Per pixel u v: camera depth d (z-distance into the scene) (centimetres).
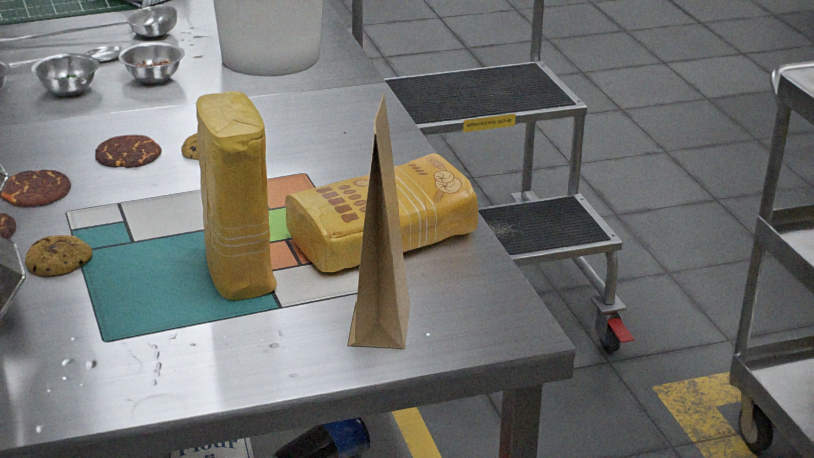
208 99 153.6
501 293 159.3
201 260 165.1
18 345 148.6
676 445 257.1
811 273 220.4
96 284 159.9
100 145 191.2
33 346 148.4
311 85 213.6
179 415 137.8
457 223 168.1
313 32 217.0
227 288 156.1
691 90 408.5
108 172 185.9
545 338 151.0
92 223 173.0
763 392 241.7
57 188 179.5
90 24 236.3
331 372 144.8
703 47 439.9
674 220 335.9
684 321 295.3
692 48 439.0
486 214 281.7
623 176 357.0
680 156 368.1
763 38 447.8
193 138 191.9
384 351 148.4
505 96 283.9
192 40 230.1
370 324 148.6
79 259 162.9
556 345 149.8
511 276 162.8
